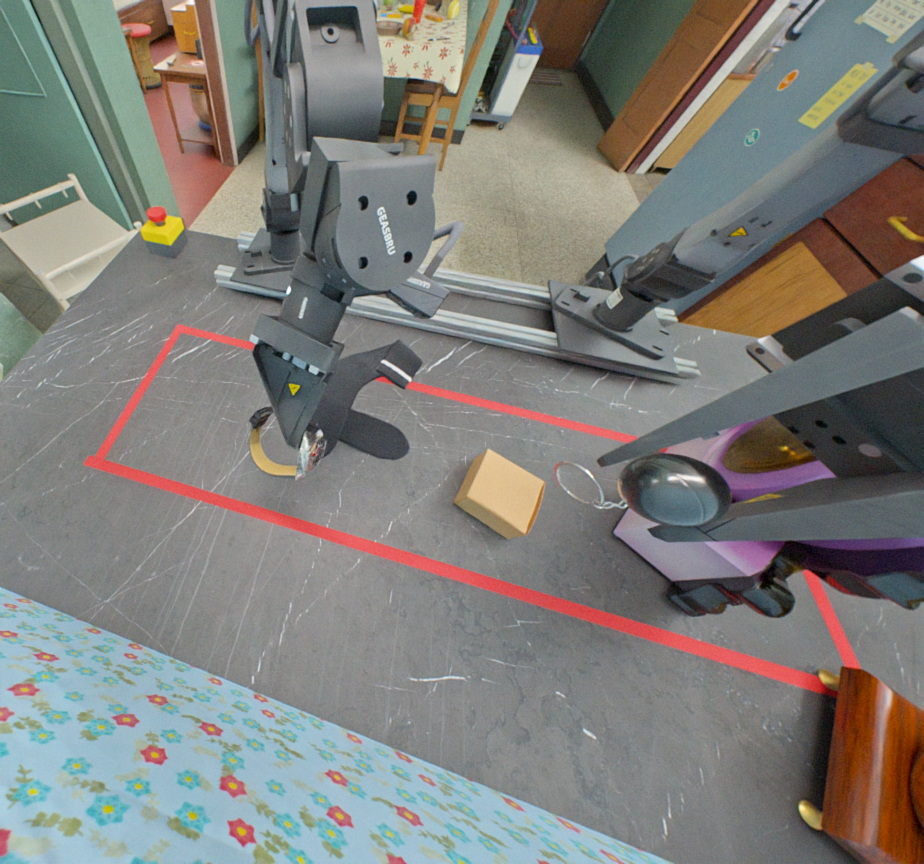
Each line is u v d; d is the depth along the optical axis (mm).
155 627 358
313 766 229
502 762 304
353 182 155
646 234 1434
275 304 618
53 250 1162
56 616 347
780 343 148
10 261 1922
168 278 656
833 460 137
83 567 388
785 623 360
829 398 130
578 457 460
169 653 346
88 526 412
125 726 200
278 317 271
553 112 3075
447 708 324
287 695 329
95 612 365
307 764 229
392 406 503
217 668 340
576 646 349
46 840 118
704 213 1194
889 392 115
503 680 335
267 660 343
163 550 397
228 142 2382
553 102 3202
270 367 281
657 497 142
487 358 551
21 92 1343
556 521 415
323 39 189
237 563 390
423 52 1585
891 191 866
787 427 148
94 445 469
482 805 258
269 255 619
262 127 2638
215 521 415
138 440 473
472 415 495
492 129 2879
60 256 1144
